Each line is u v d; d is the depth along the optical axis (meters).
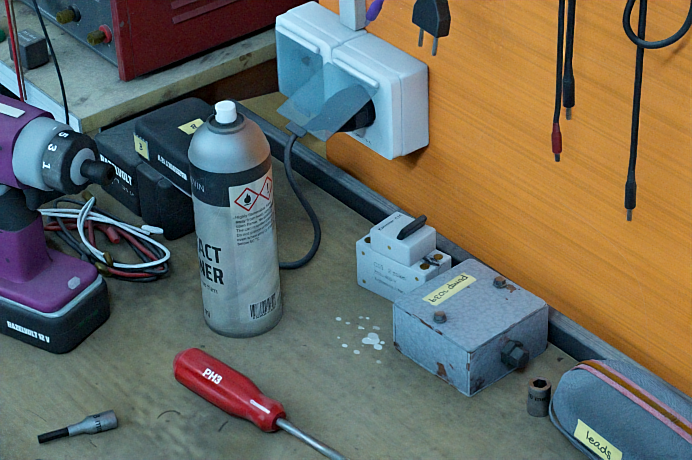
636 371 1.320
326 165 1.640
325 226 1.591
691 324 1.368
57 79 1.739
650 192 1.347
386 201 1.585
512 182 1.487
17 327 1.450
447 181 1.566
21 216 1.422
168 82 1.725
